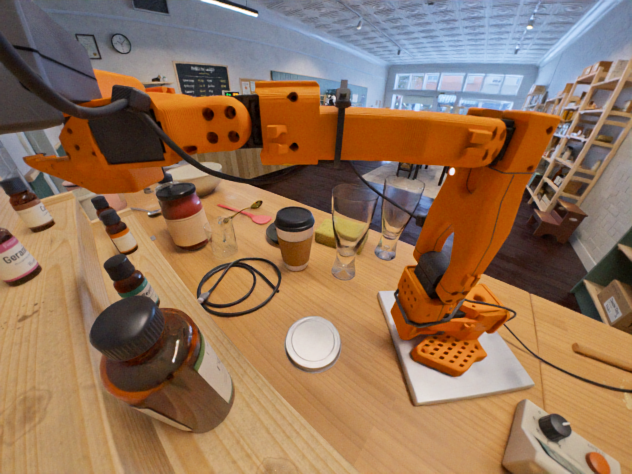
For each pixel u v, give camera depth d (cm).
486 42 482.1
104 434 7.2
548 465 10.5
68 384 8.7
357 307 29.2
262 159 9.3
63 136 8.4
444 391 18.5
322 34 536.8
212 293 31.3
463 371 18.7
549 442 13.0
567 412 15.8
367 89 853.2
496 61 639.8
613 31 194.4
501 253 177.7
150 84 308.6
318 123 8.4
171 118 7.5
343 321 27.3
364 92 843.6
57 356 9.8
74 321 11.9
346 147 9.0
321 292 31.7
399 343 23.3
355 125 8.4
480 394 17.9
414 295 17.8
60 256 17.7
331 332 24.8
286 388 20.3
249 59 426.8
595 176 175.0
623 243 101.1
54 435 6.8
